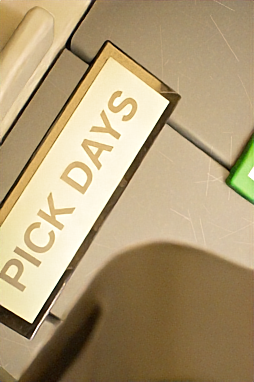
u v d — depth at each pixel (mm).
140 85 303
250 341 59
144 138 305
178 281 60
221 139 318
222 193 319
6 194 289
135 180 306
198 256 62
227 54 317
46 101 293
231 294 61
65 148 294
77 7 295
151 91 305
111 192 301
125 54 301
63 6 294
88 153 297
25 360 294
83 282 300
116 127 301
